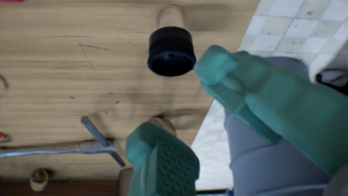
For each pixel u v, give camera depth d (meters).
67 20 0.251
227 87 0.116
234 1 0.244
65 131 0.452
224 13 0.256
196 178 0.142
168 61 0.247
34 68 0.308
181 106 0.402
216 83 0.124
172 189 0.119
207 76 0.123
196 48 0.296
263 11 1.582
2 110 0.383
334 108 0.072
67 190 0.700
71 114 0.404
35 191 0.690
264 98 0.096
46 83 0.334
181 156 0.141
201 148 3.407
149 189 0.115
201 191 5.471
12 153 0.487
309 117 0.077
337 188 0.056
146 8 0.246
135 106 0.394
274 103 0.092
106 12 0.247
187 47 0.229
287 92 0.090
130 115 0.417
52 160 0.570
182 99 0.385
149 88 0.357
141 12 0.250
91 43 0.280
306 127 0.076
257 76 0.108
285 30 1.724
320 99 0.077
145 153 0.133
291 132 0.079
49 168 0.615
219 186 5.200
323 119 0.073
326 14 1.614
